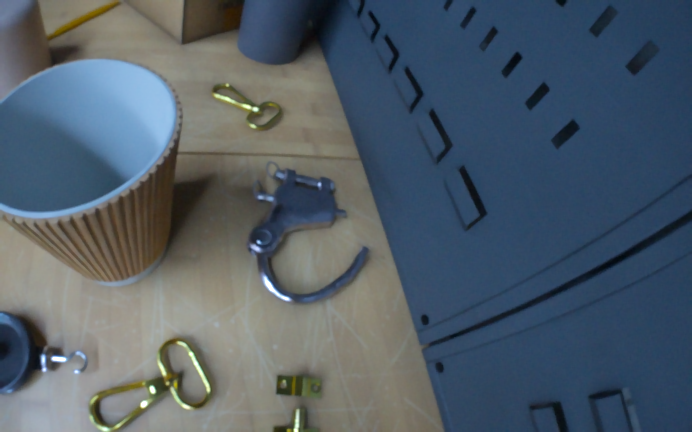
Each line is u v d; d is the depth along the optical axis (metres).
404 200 0.252
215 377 0.176
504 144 0.162
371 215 0.287
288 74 0.356
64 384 0.136
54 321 0.151
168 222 0.177
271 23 0.309
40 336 0.143
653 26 0.080
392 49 0.392
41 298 0.153
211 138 0.269
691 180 0.077
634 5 0.085
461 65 0.186
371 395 0.204
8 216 0.080
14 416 0.112
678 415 0.073
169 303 0.188
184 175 0.240
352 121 0.331
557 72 0.127
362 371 0.211
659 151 0.088
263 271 0.213
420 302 0.235
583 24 0.109
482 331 0.178
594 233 0.117
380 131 0.281
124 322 0.171
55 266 0.167
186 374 0.170
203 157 0.256
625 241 0.103
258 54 0.342
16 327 0.130
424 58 0.219
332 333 0.219
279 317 0.212
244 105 0.294
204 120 0.276
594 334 0.114
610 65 0.102
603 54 0.104
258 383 0.184
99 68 0.133
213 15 0.326
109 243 0.123
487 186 0.175
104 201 0.099
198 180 0.243
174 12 0.296
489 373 0.171
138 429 0.143
